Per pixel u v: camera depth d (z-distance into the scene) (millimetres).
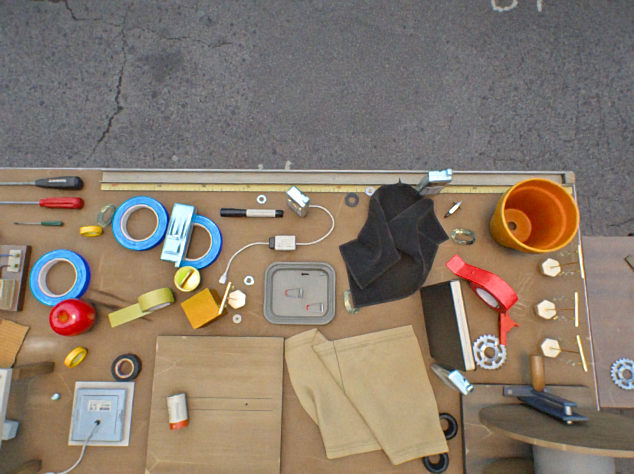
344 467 793
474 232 875
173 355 821
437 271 861
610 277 980
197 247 880
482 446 778
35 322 856
